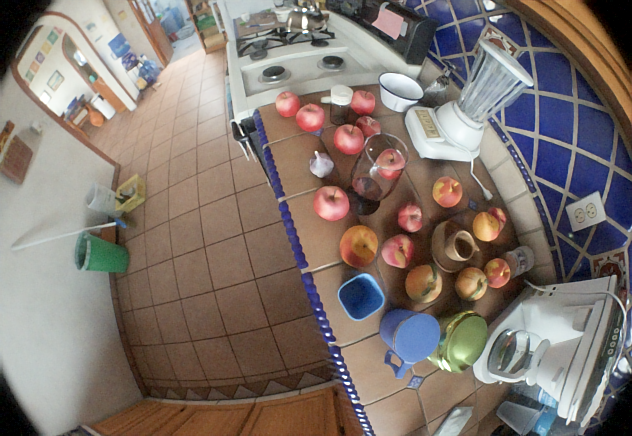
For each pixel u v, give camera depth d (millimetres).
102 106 1598
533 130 248
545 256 298
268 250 1322
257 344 1149
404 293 375
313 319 1201
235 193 1438
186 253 1312
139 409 629
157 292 1219
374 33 508
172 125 1686
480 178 452
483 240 374
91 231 1038
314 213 421
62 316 469
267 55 617
